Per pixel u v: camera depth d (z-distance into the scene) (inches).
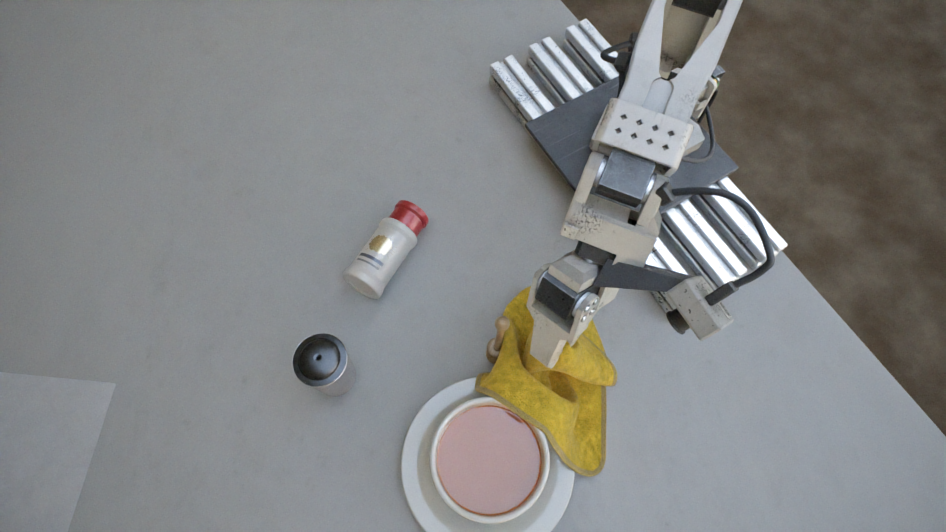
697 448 21.19
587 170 14.83
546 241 24.35
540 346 17.51
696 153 24.37
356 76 27.61
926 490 20.69
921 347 52.51
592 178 14.88
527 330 22.68
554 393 19.42
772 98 63.05
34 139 26.15
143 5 29.25
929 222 57.37
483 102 27.07
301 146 26.09
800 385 22.09
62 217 24.66
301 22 28.87
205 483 20.65
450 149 26.07
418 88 27.36
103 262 23.88
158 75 27.57
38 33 28.51
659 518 20.29
